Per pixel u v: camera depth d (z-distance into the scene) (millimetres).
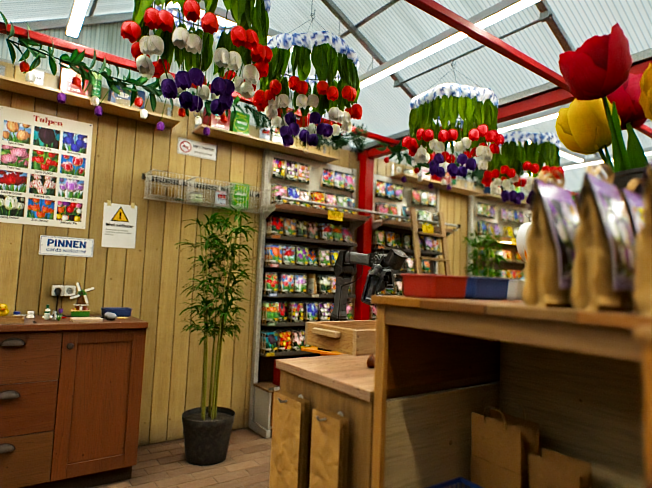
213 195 3475
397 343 1228
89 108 2965
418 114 2804
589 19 2375
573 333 792
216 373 2951
